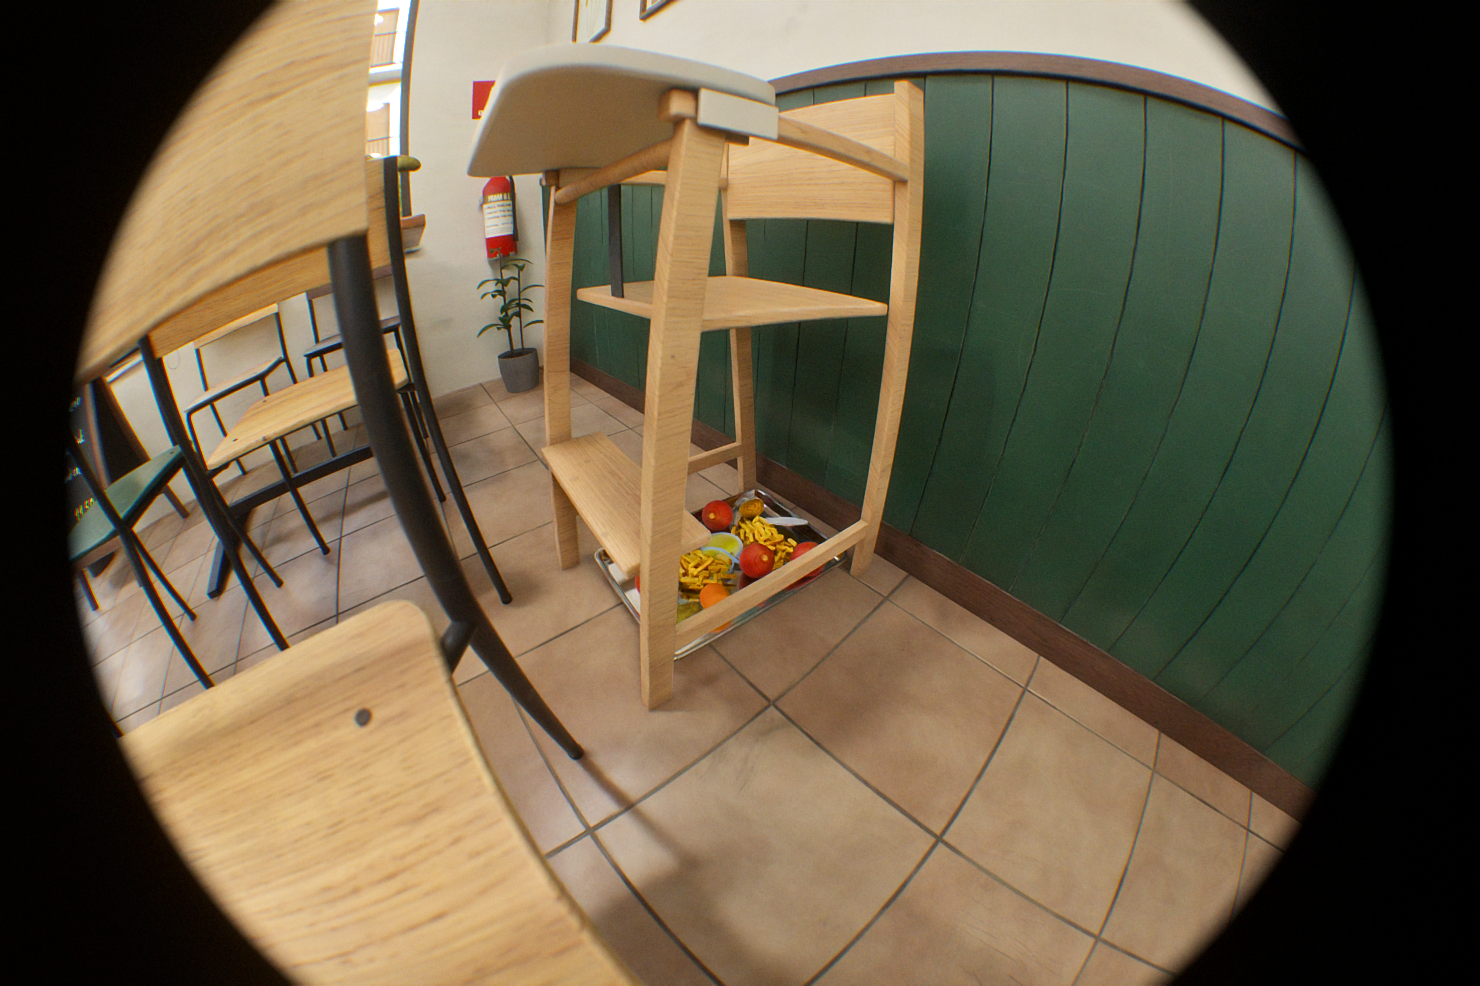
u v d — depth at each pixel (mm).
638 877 366
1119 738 453
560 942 71
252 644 500
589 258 1449
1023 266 474
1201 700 365
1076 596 565
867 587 819
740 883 367
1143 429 411
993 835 381
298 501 678
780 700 607
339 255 111
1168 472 393
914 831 411
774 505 1027
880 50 450
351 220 107
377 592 713
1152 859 248
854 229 662
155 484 261
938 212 535
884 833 415
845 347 784
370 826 85
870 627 731
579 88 203
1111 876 260
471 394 1739
